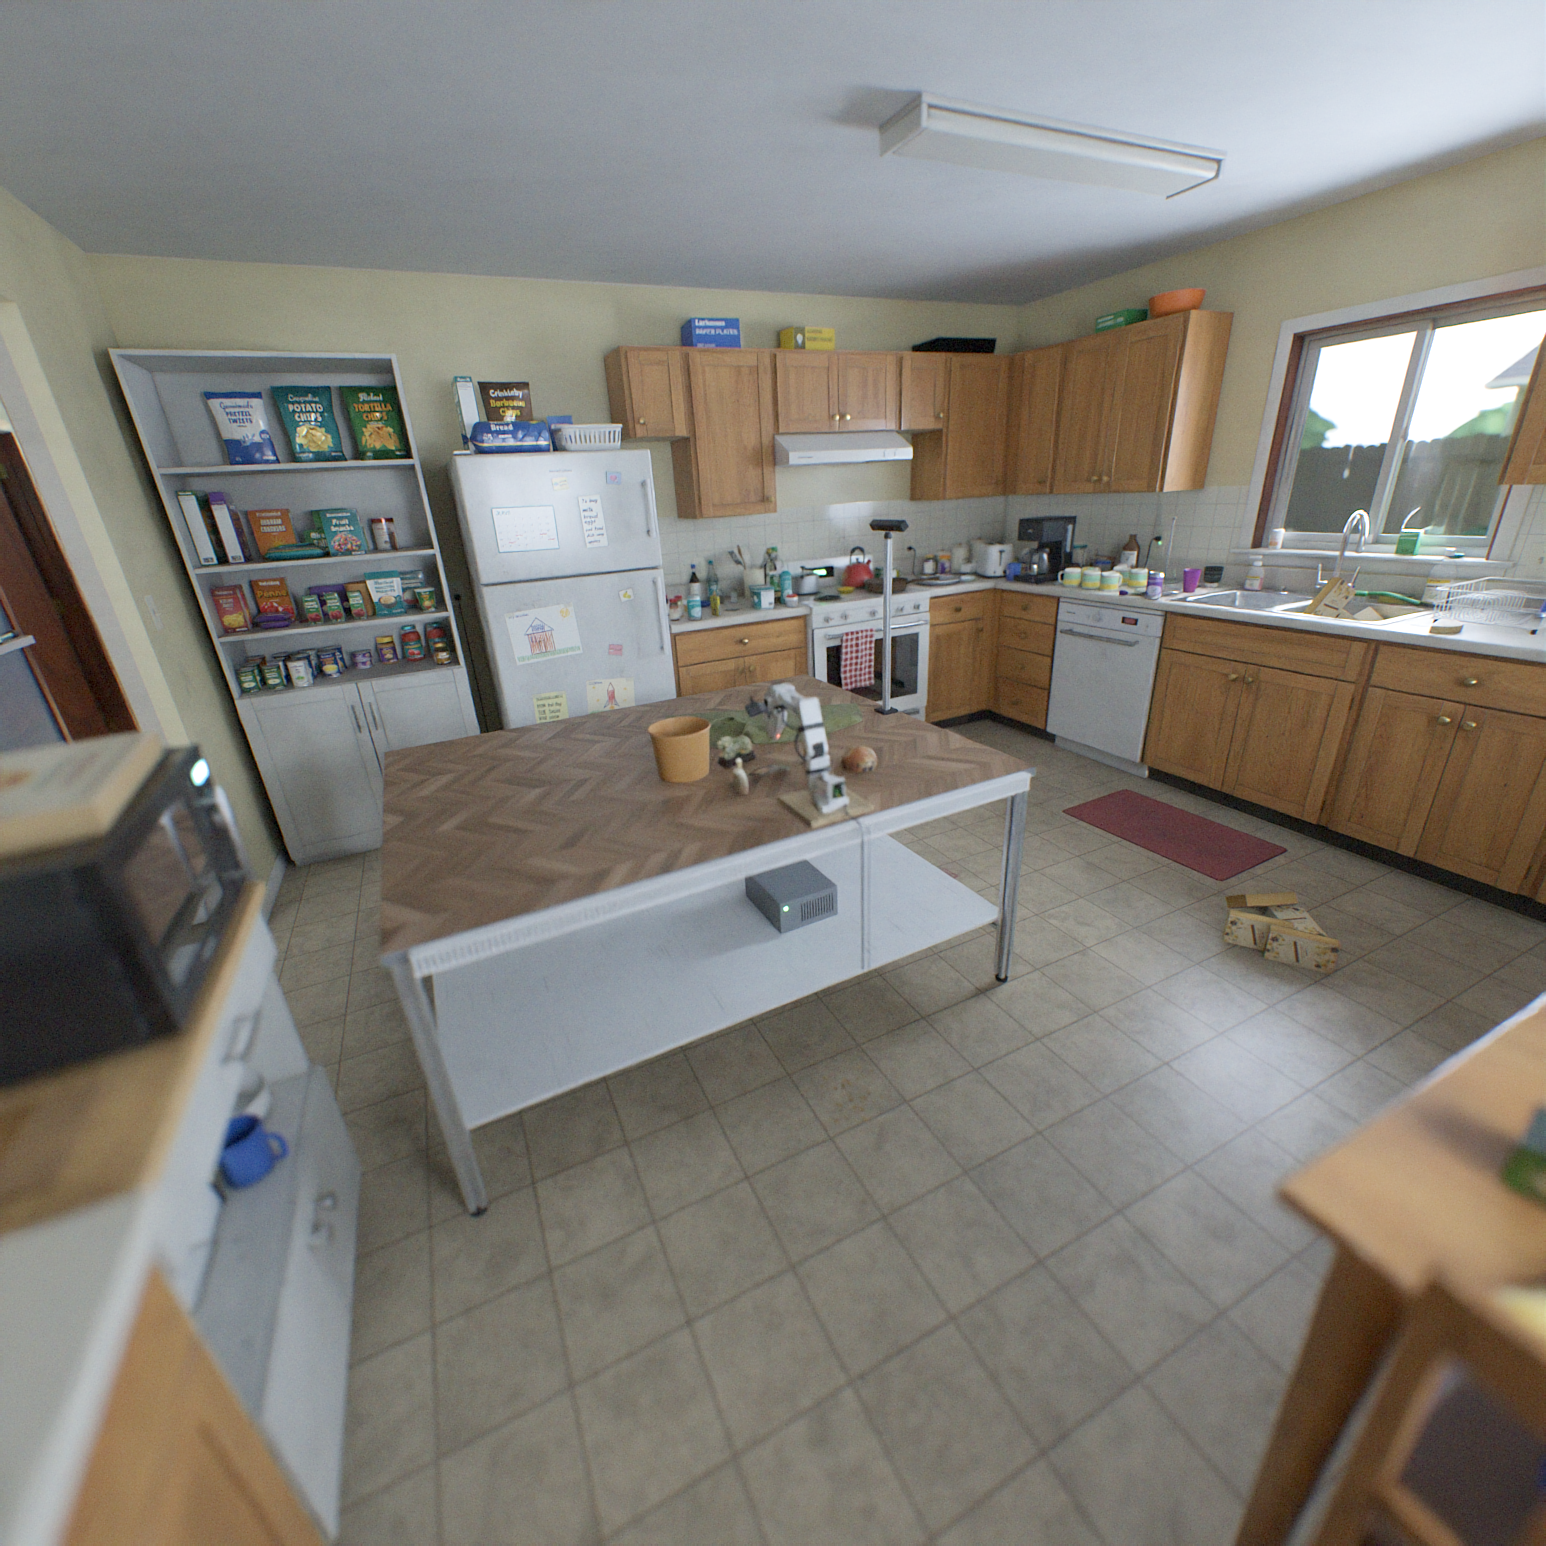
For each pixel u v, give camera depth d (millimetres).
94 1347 551
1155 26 1617
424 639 3465
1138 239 3149
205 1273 1052
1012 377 4090
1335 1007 2047
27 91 1606
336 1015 2259
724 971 1994
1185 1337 1298
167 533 2735
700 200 2437
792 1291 1410
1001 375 4036
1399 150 2373
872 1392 1247
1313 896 2565
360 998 2331
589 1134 1784
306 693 2976
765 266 3214
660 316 3463
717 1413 1231
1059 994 2162
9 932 827
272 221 2397
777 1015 2146
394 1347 1356
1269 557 3333
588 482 2834
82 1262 613
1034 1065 1910
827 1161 1675
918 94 1845
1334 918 2438
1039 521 3941
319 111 1757
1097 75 1806
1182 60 1761
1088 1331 1316
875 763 1981
